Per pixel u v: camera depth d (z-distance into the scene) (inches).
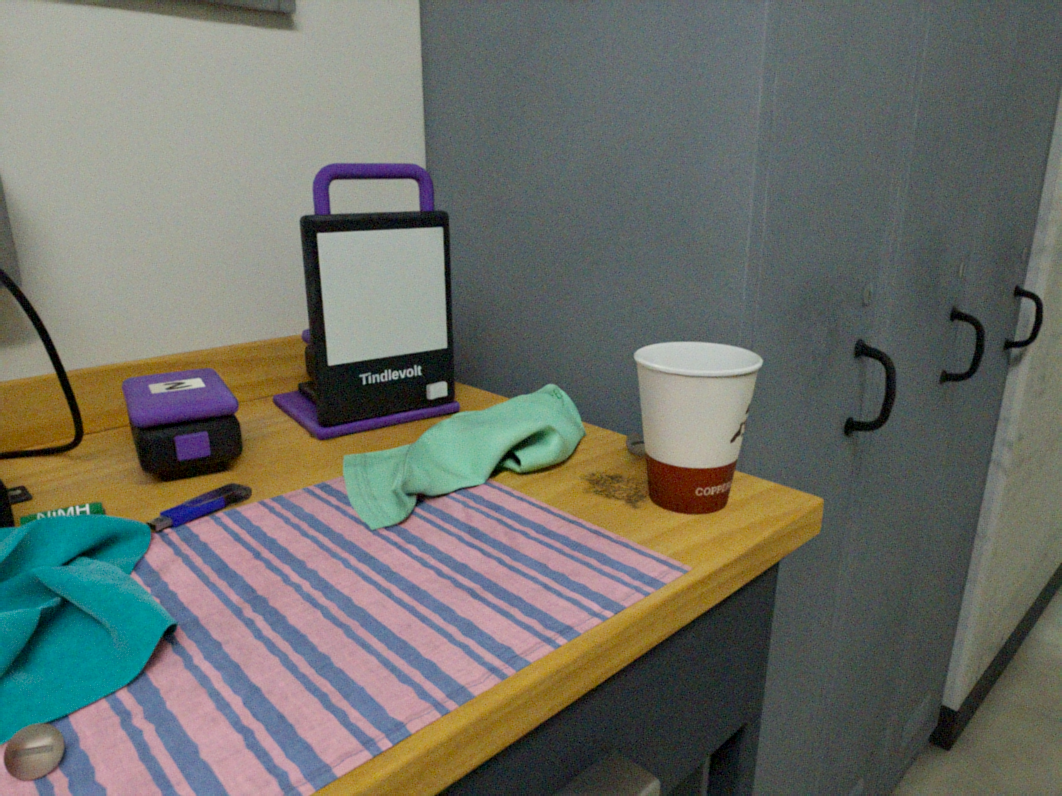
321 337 25.39
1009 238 43.86
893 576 42.26
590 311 29.52
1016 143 40.96
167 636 15.14
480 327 34.84
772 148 23.63
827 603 35.83
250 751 12.11
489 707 13.27
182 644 14.88
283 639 15.06
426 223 26.64
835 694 39.70
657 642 16.80
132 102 26.45
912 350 36.42
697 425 19.55
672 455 20.18
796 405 28.79
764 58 22.25
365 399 26.93
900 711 50.07
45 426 26.04
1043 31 40.17
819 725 39.00
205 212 29.02
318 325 25.24
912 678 50.34
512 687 13.75
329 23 30.78
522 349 32.98
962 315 39.00
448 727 12.75
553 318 31.14
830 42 24.72
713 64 23.44
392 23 32.73
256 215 30.43
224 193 29.36
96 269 26.82
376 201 34.12
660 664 17.59
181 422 22.44
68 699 13.20
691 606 17.54
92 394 26.87
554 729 15.15
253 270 30.85
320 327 25.28
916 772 57.05
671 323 26.75
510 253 32.25
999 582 58.67
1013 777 56.44
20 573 16.57
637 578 17.38
